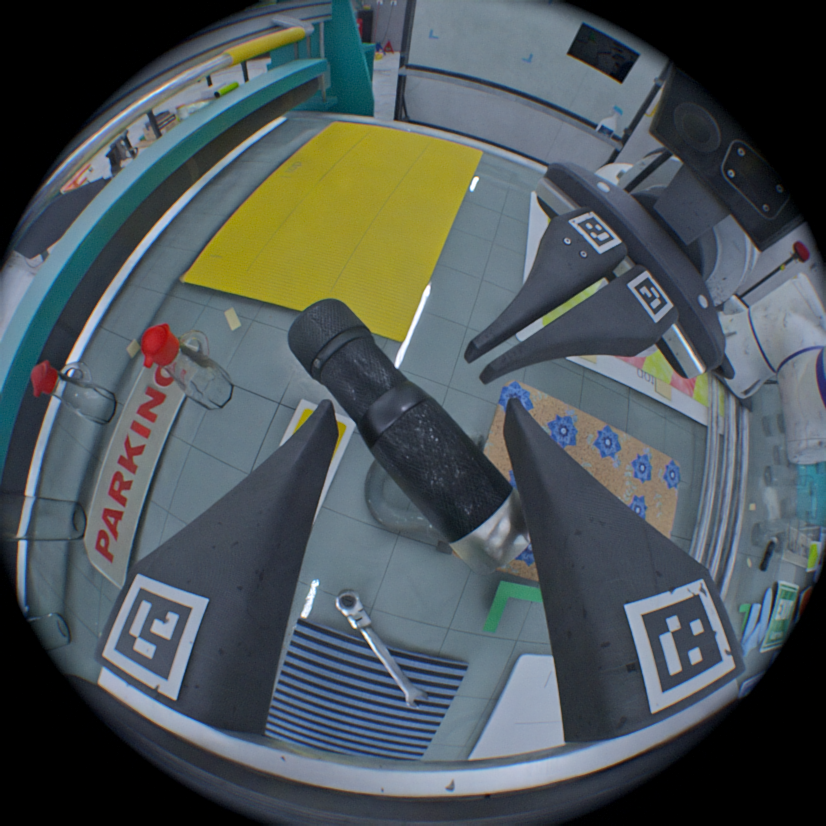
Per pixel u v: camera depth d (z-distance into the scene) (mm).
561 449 69
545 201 124
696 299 92
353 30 375
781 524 440
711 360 96
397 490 383
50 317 216
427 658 314
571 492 57
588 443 411
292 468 67
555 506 56
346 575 348
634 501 396
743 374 421
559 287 97
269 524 54
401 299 439
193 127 299
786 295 275
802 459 263
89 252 243
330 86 538
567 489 58
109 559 280
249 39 239
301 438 77
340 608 318
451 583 358
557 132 1632
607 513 51
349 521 366
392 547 363
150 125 1299
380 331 422
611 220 105
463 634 340
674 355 115
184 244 453
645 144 1351
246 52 209
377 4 2104
